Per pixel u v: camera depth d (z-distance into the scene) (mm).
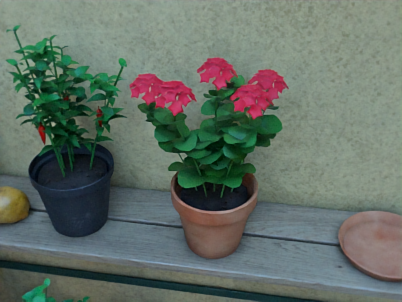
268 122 878
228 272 991
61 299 1475
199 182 908
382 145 1038
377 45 928
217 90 882
